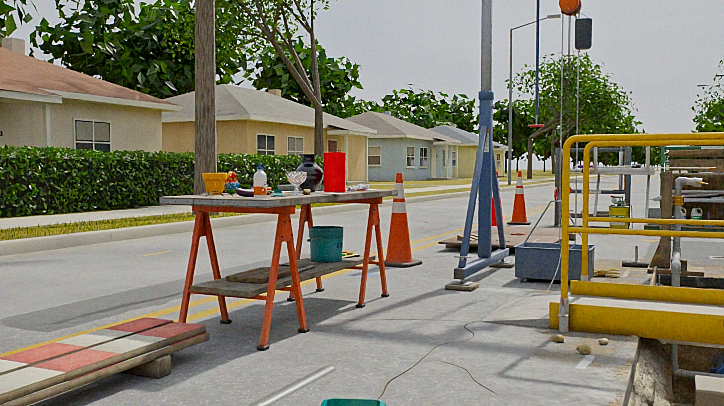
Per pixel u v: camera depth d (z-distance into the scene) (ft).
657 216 34.783
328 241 15.895
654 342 14.231
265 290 12.686
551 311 13.741
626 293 15.913
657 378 12.463
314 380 10.379
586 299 15.783
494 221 34.525
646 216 15.850
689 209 35.609
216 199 12.199
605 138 13.040
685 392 20.655
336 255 16.008
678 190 21.057
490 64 20.077
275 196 12.882
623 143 15.862
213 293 12.584
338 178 14.993
